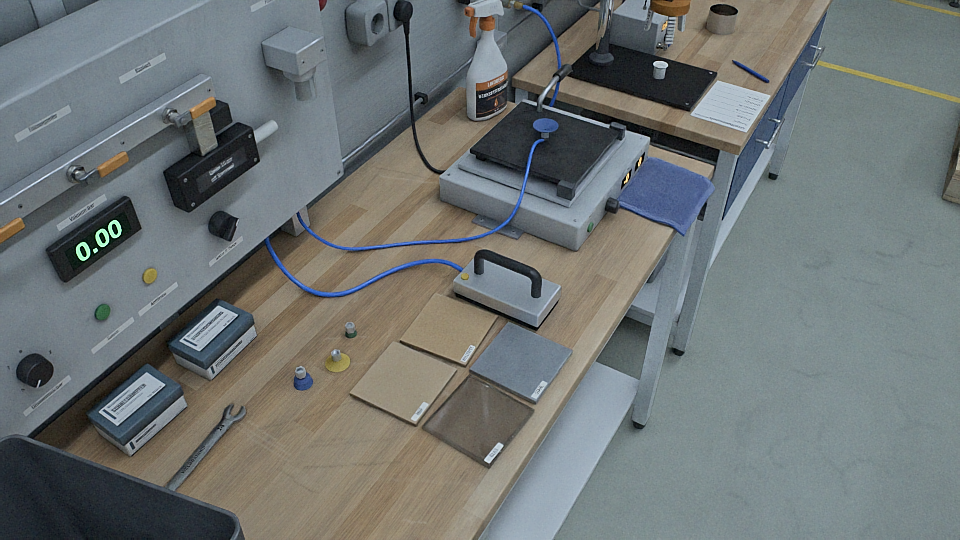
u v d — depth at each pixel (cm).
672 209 150.8
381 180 158.3
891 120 343.5
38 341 92.0
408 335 126.0
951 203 299.1
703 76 207.9
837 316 254.1
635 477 209.8
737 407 227.0
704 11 240.8
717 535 197.0
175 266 107.9
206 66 100.0
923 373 236.0
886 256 276.0
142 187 97.9
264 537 100.7
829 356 241.3
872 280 266.8
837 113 347.4
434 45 173.4
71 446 110.8
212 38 99.2
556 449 197.7
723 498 204.9
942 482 207.6
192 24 95.6
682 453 215.4
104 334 100.8
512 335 126.1
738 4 245.0
